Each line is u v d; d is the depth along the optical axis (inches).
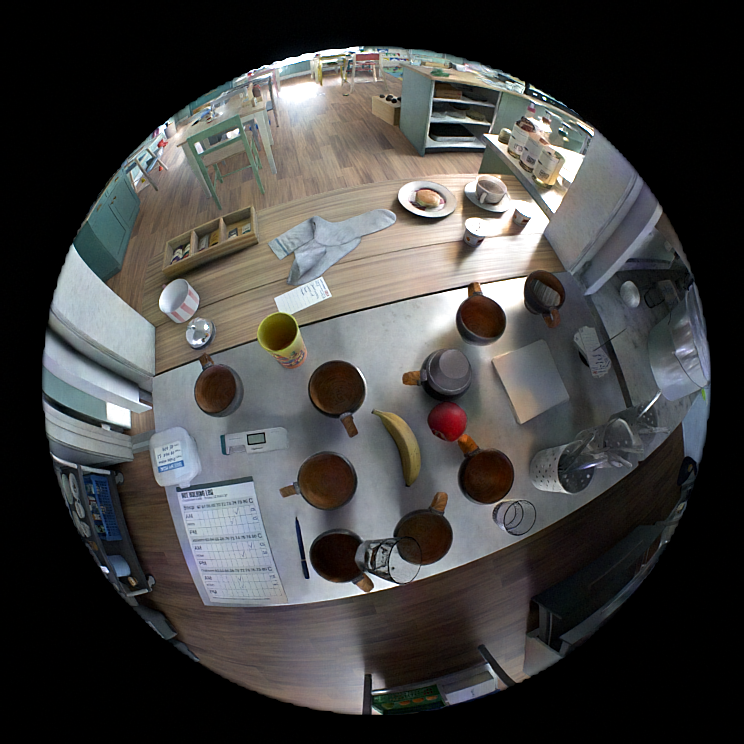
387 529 23.45
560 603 38.46
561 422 25.72
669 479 55.62
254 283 29.27
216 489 23.83
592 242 24.67
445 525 21.60
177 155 92.66
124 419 57.41
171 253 30.09
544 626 40.28
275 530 23.25
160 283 29.69
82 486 36.41
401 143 85.88
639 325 28.80
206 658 42.05
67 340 14.07
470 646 47.40
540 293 25.90
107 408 51.05
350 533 20.42
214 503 23.48
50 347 11.07
